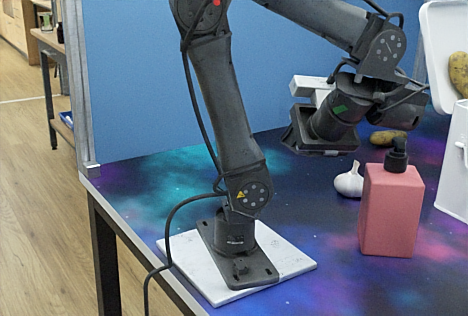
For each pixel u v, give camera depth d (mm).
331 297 721
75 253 2414
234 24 1188
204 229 844
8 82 5180
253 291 724
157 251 819
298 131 785
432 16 944
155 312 2044
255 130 1328
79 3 959
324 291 733
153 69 1117
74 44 980
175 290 767
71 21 962
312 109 814
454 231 892
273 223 906
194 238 837
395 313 693
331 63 1390
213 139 1266
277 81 1312
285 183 1056
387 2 1425
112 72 1070
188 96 1187
